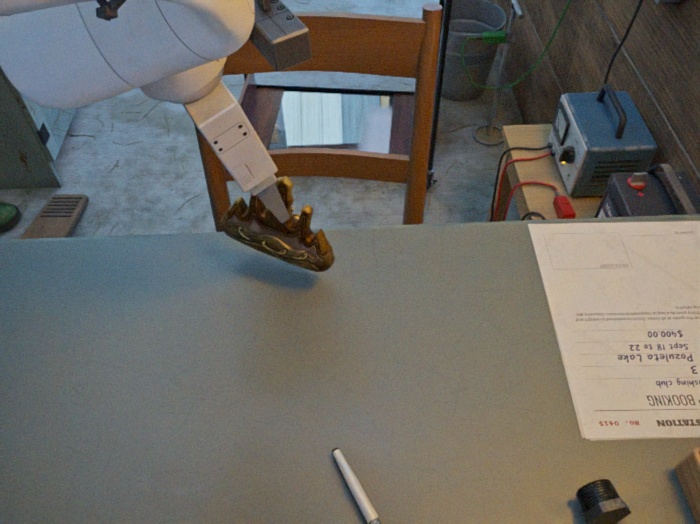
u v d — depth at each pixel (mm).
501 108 2127
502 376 620
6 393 615
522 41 2050
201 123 451
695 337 646
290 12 440
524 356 635
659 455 566
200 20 310
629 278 698
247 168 504
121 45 316
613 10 1377
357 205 1832
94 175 1933
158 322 668
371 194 1862
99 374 628
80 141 2041
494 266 712
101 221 1804
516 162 1320
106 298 690
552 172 1298
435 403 602
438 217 1796
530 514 534
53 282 706
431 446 574
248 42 841
